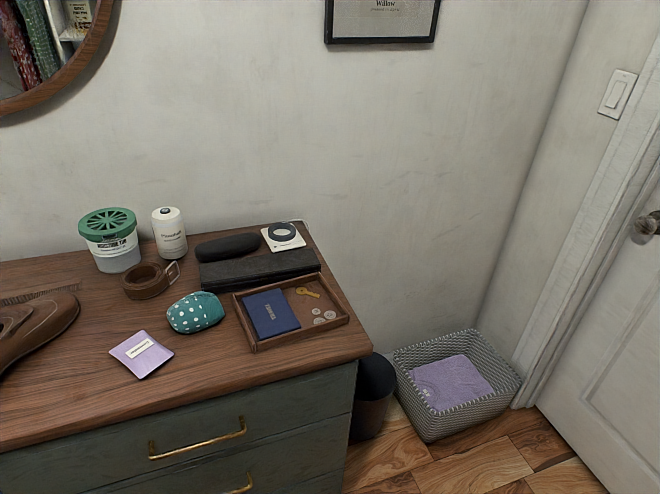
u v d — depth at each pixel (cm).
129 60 84.6
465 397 159.0
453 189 134.8
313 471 101.3
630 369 128.2
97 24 77.5
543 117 130.8
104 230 87.0
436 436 153.0
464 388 163.0
